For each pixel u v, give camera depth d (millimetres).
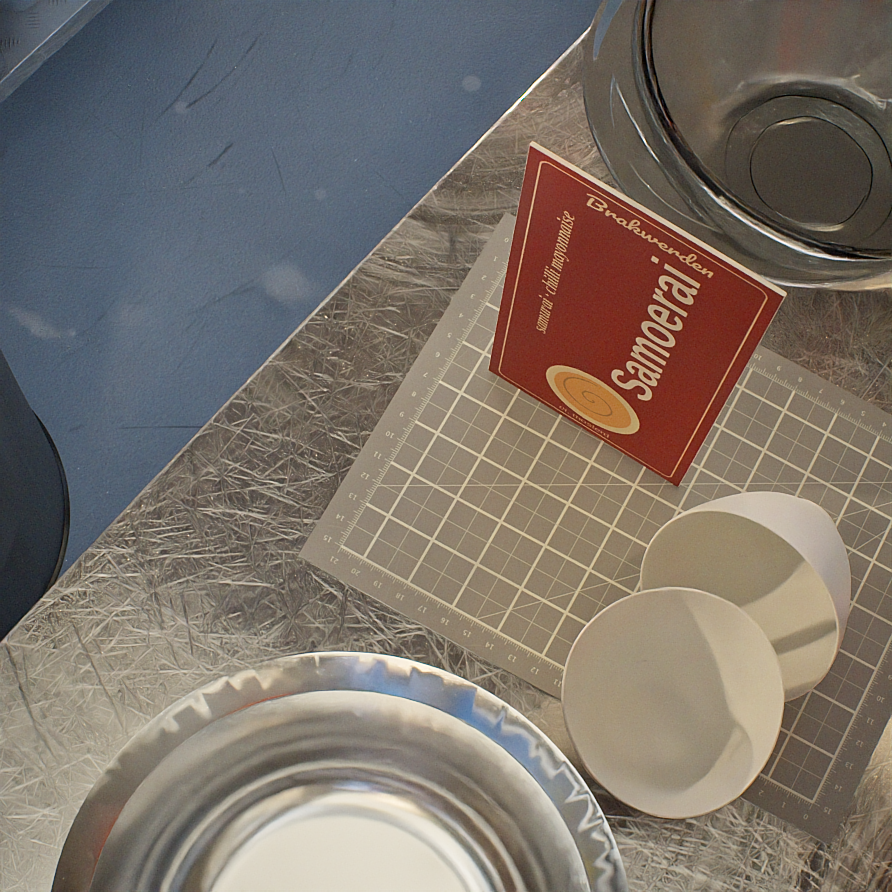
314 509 876
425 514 875
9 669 840
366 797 824
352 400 896
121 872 740
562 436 892
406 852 818
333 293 916
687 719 834
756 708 797
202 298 1885
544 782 720
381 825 822
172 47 1989
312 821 821
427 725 757
